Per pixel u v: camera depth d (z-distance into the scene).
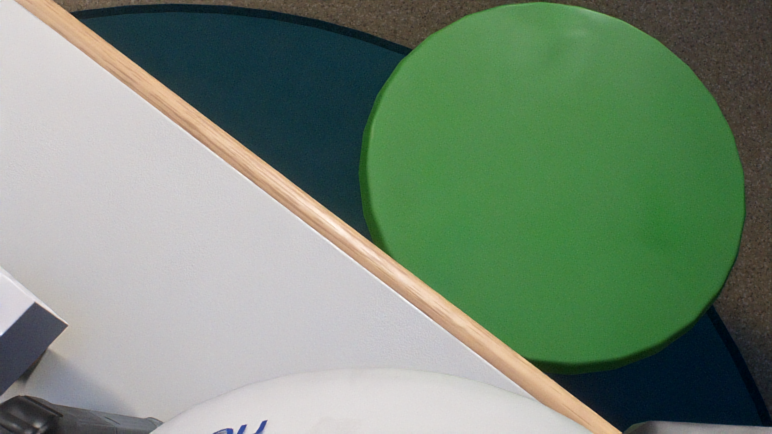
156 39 0.849
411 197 0.501
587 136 0.524
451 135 0.517
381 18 0.883
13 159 0.264
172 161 0.268
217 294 0.256
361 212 0.806
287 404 0.081
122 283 0.254
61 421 0.127
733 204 0.516
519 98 0.529
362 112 0.840
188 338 0.251
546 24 0.548
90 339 0.248
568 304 0.488
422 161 0.509
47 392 0.242
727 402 0.774
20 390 0.242
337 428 0.074
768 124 0.878
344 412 0.078
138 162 0.267
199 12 0.862
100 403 0.243
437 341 0.256
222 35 0.856
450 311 0.262
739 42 0.908
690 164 0.523
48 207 0.260
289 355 0.251
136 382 0.245
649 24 0.907
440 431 0.075
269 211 0.265
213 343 0.251
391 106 0.520
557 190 0.510
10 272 0.253
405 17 0.886
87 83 0.275
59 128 0.269
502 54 0.538
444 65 0.532
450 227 0.497
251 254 0.260
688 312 0.492
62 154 0.266
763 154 0.867
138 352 0.248
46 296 0.251
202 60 0.845
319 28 0.867
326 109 0.838
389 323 0.257
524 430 0.079
